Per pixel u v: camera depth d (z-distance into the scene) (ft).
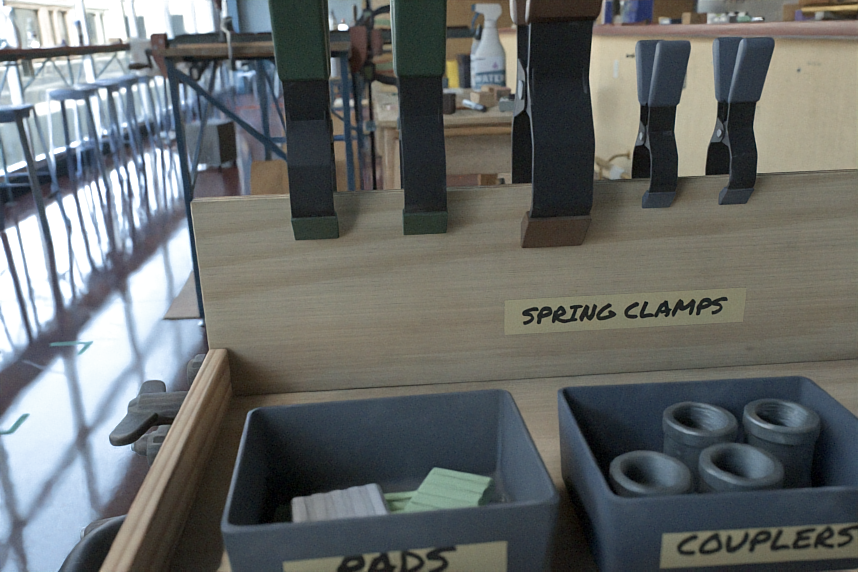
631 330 1.647
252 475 1.135
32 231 15.389
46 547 5.747
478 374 1.654
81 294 11.464
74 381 8.538
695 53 13.432
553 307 1.616
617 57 17.634
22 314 10.699
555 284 1.601
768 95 11.047
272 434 1.234
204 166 22.484
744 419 1.199
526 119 1.595
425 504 1.117
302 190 1.436
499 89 7.182
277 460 1.246
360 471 1.267
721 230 1.590
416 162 1.436
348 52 9.126
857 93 9.031
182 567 1.108
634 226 1.573
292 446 1.243
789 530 0.982
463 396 1.252
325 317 1.587
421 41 1.365
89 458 6.953
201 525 1.203
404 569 0.967
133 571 0.946
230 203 1.498
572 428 1.146
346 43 8.949
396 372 1.638
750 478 1.021
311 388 1.636
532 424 1.476
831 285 1.648
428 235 1.548
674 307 1.636
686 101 13.919
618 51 17.542
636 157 1.602
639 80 1.533
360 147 16.964
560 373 1.667
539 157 1.417
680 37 14.038
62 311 10.767
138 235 14.809
